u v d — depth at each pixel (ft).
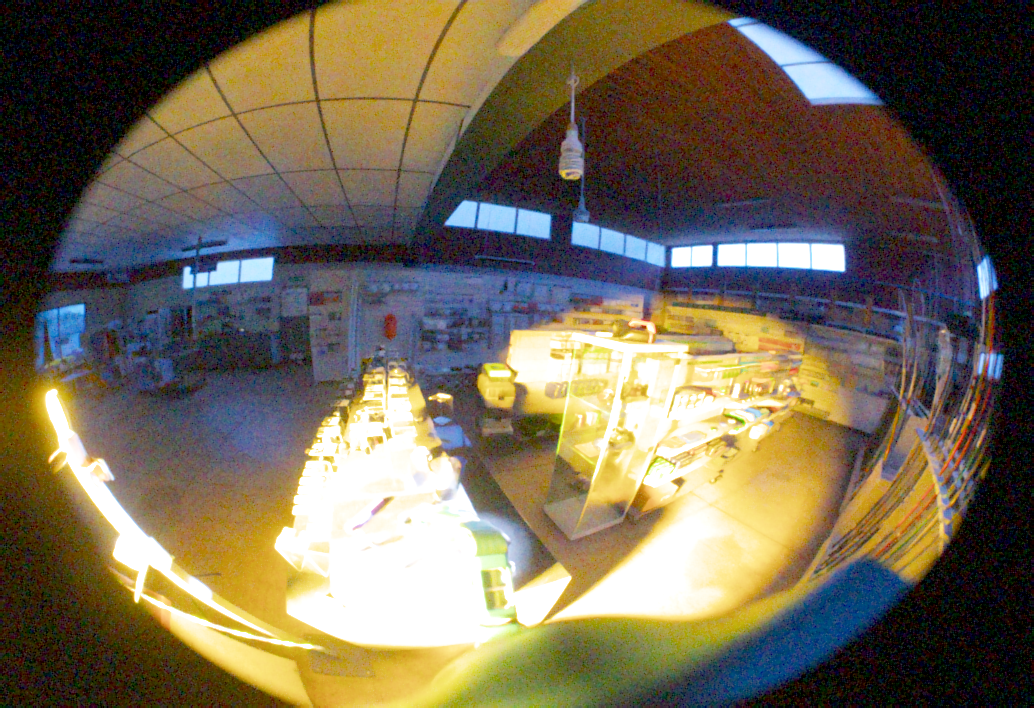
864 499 2.477
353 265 17.467
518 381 9.166
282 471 5.733
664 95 4.794
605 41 0.891
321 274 12.141
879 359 7.656
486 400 8.025
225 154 2.620
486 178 15.223
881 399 7.092
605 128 8.200
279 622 1.326
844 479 5.070
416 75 2.109
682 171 10.891
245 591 1.632
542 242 22.612
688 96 4.411
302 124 2.820
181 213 4.481
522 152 11.430
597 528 4.995
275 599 1.823
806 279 15.283
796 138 4.091
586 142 9.734
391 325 13.430
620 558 4.171
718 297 19.301
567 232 23.200
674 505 5.832
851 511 2.795
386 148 4.910
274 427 8.024
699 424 6.100
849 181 4.577
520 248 22.048
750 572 2.949
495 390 7.920
